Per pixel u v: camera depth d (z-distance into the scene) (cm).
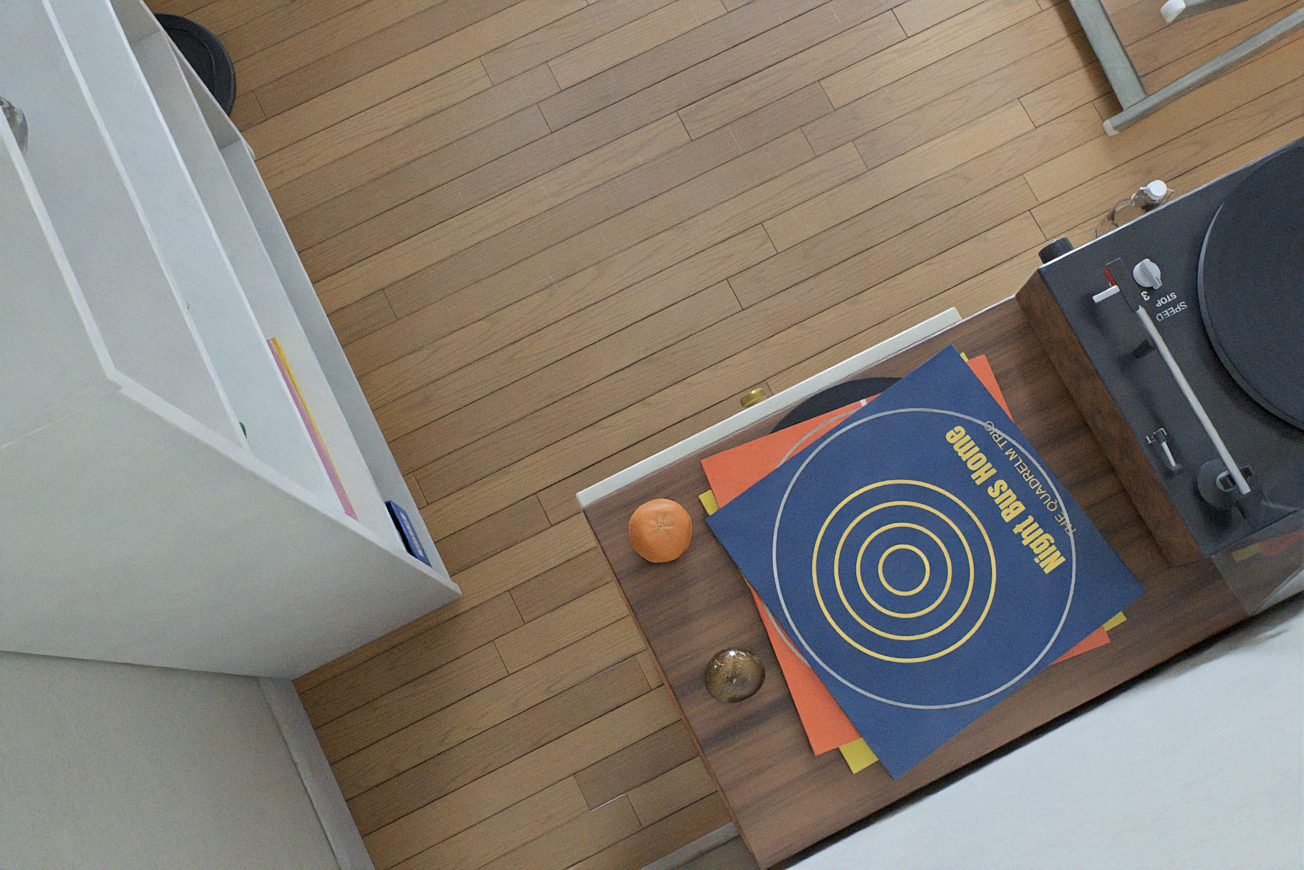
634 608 141.7
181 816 142.0
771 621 139.8
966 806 120.8
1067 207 220.4
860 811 137.5
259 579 137.6
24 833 108.5
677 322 217.9
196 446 93.3
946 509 141.0
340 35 228.2
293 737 194.7
